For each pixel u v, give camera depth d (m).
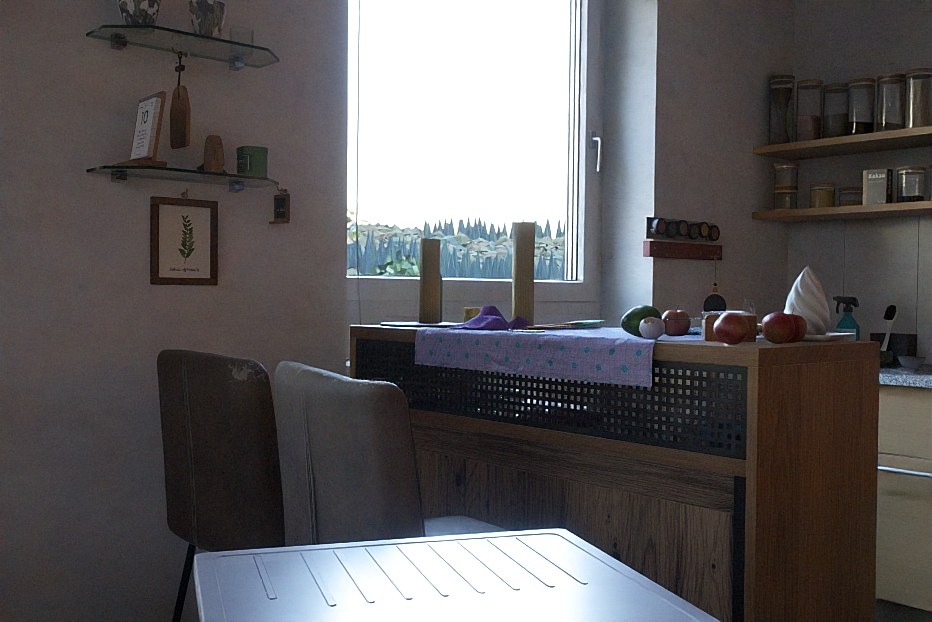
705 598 1.838
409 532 1.532
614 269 3.764
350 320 3.035
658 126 3.628
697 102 3.785
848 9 4.049
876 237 3.959
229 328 2.486
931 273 3.799
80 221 2.232
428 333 2.427
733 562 1.789
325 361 2.681
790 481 1.828
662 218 3.597
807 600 1.879
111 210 2.279
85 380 2.249
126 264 2.305
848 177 4.053
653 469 1.925
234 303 2.494
